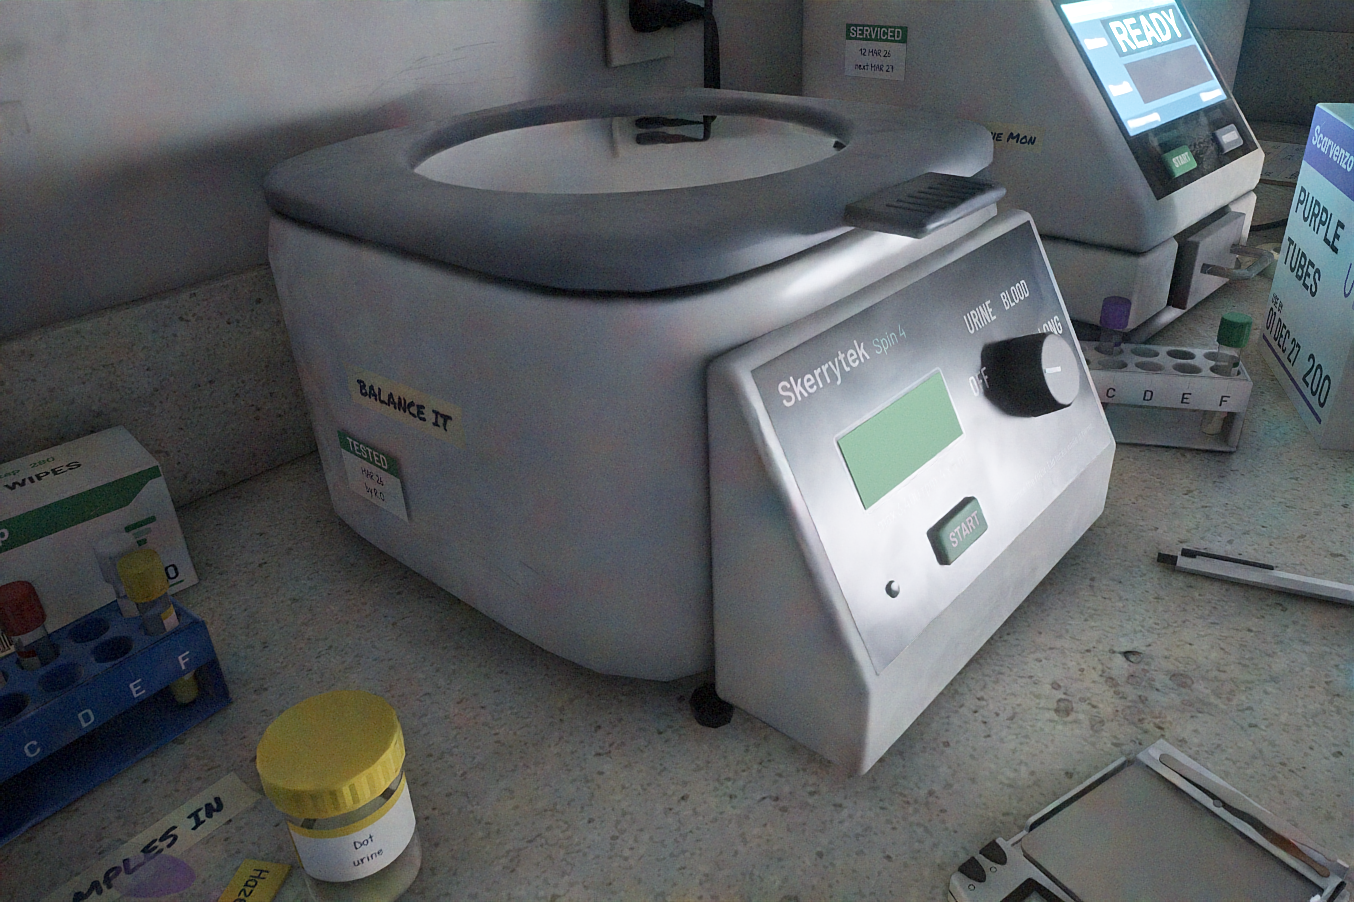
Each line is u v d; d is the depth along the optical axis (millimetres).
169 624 412
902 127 472
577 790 388
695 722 418
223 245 582
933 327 411
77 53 497
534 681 445
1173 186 675
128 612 421
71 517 467
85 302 536
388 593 508
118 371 541
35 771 403
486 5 661
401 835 339
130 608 420
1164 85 713
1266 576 473
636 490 367
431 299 384
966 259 436
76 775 400
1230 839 334
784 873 350
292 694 444
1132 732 400
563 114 572
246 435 608
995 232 457
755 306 354
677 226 344
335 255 424
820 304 377
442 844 368
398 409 430
